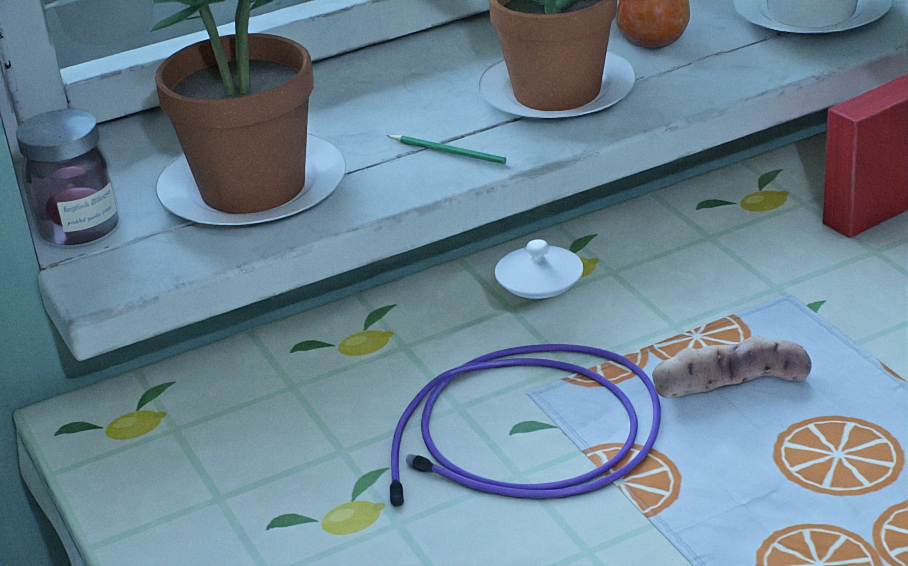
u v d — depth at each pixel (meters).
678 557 1.315
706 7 1.840
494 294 1.636
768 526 1.334
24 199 1.614
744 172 1.786
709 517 1.348
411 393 1.516
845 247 1.653
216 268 1.486
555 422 1.463
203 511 1.406
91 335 1.446
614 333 1.566
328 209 1.554
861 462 1.389
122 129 1.717
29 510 1.619
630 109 1.664
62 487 1.448
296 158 1.540
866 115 1.606
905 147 1.654
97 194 1.513
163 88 1.495
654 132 1.627
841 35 1.757
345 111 1.711
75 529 1.403
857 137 1.607
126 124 1.725
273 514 1.396
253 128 1.488
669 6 1.730
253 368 1.567
